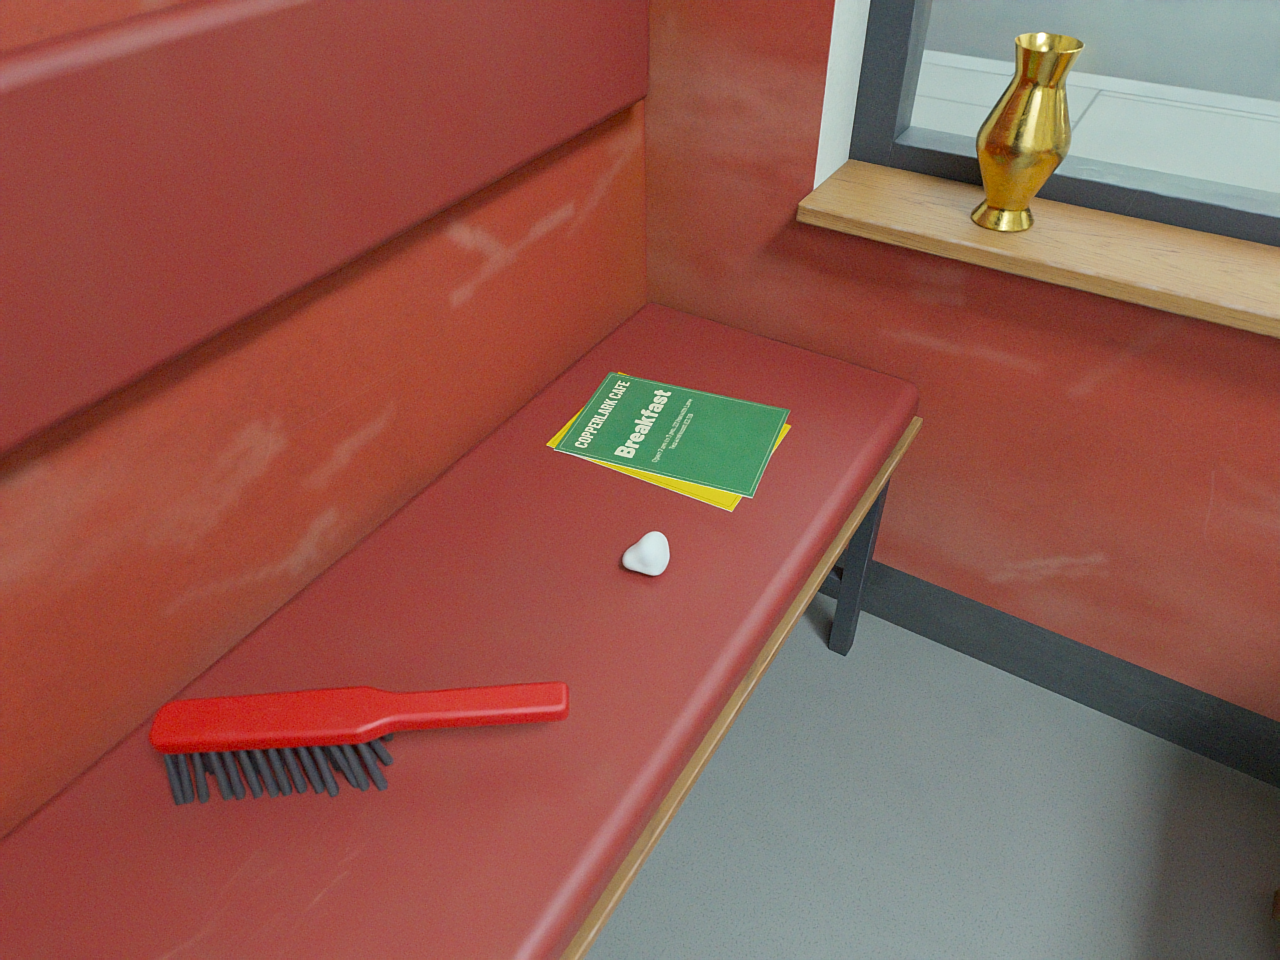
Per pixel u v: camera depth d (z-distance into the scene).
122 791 0.635
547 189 0.942
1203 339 0.857
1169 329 0.868
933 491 1.135
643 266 1.174
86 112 0.497
